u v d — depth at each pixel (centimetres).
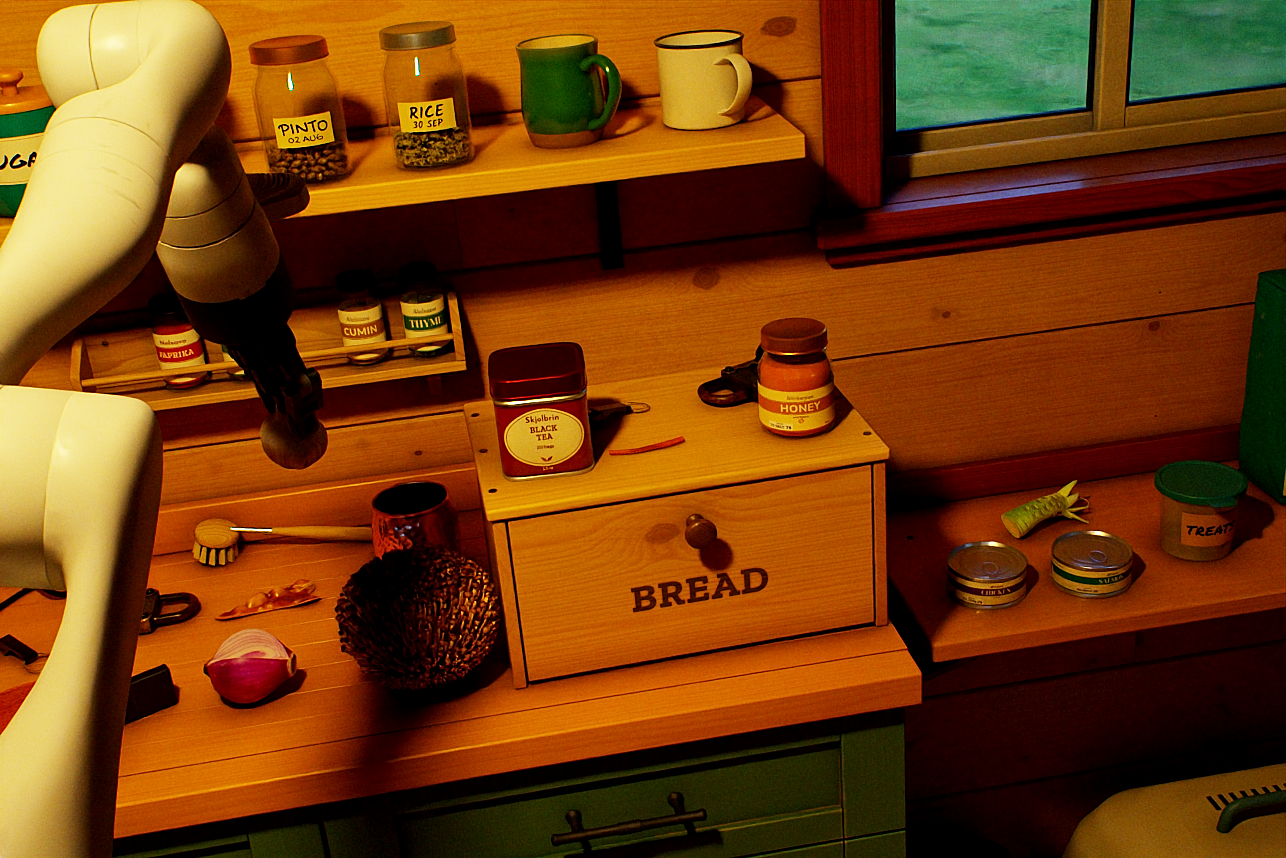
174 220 92.6
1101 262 173.5
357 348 155.5
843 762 138.5
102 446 64.6
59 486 63.6
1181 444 183.5
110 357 157.1
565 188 159.2
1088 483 183.2
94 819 65.4
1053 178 170.0
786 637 140.8
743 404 144.9
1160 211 170.4
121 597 65.4
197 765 129.5
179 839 129.7
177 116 82.6
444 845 135.6
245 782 126.7
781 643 139.9
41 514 63.5
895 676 133.6
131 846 129.1
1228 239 175.0
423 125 135.6
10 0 142.8
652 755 134.5
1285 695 204.8
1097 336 177.3
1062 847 209.4
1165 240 173.7
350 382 156.6
